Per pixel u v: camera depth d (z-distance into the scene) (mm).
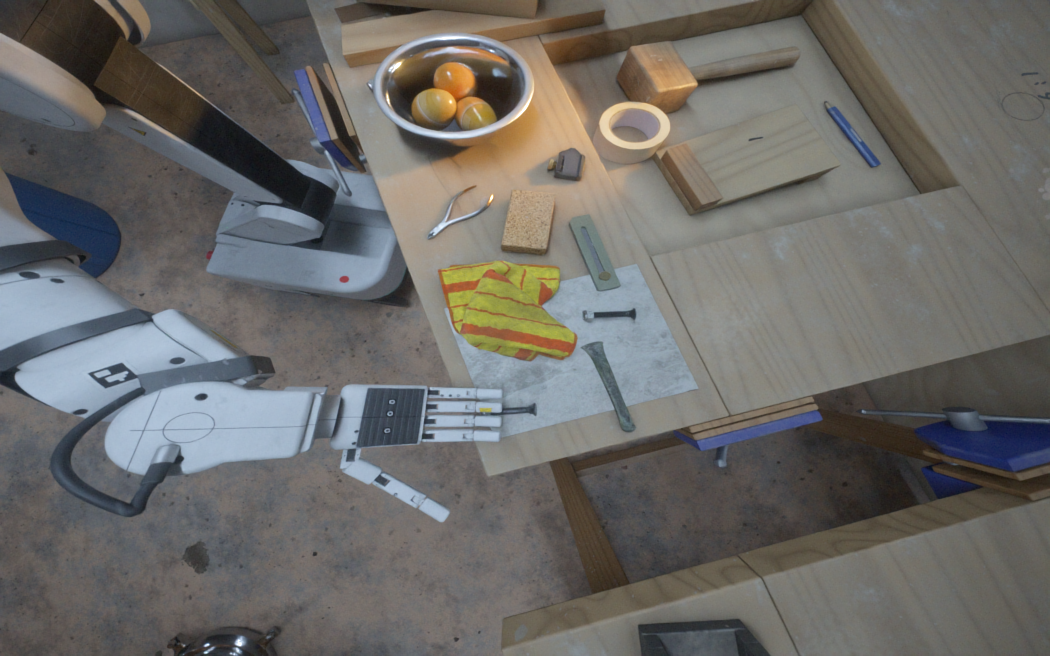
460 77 401
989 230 445
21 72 307
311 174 710
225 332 1257
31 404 1211
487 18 471
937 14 501
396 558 1132
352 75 481
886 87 489
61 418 1204
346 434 288
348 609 1107
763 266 436
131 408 203
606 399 406
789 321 424
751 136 477
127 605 1107
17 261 203
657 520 1155
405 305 1193
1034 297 430
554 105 474
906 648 365
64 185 1352
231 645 1037
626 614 371
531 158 460
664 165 489
